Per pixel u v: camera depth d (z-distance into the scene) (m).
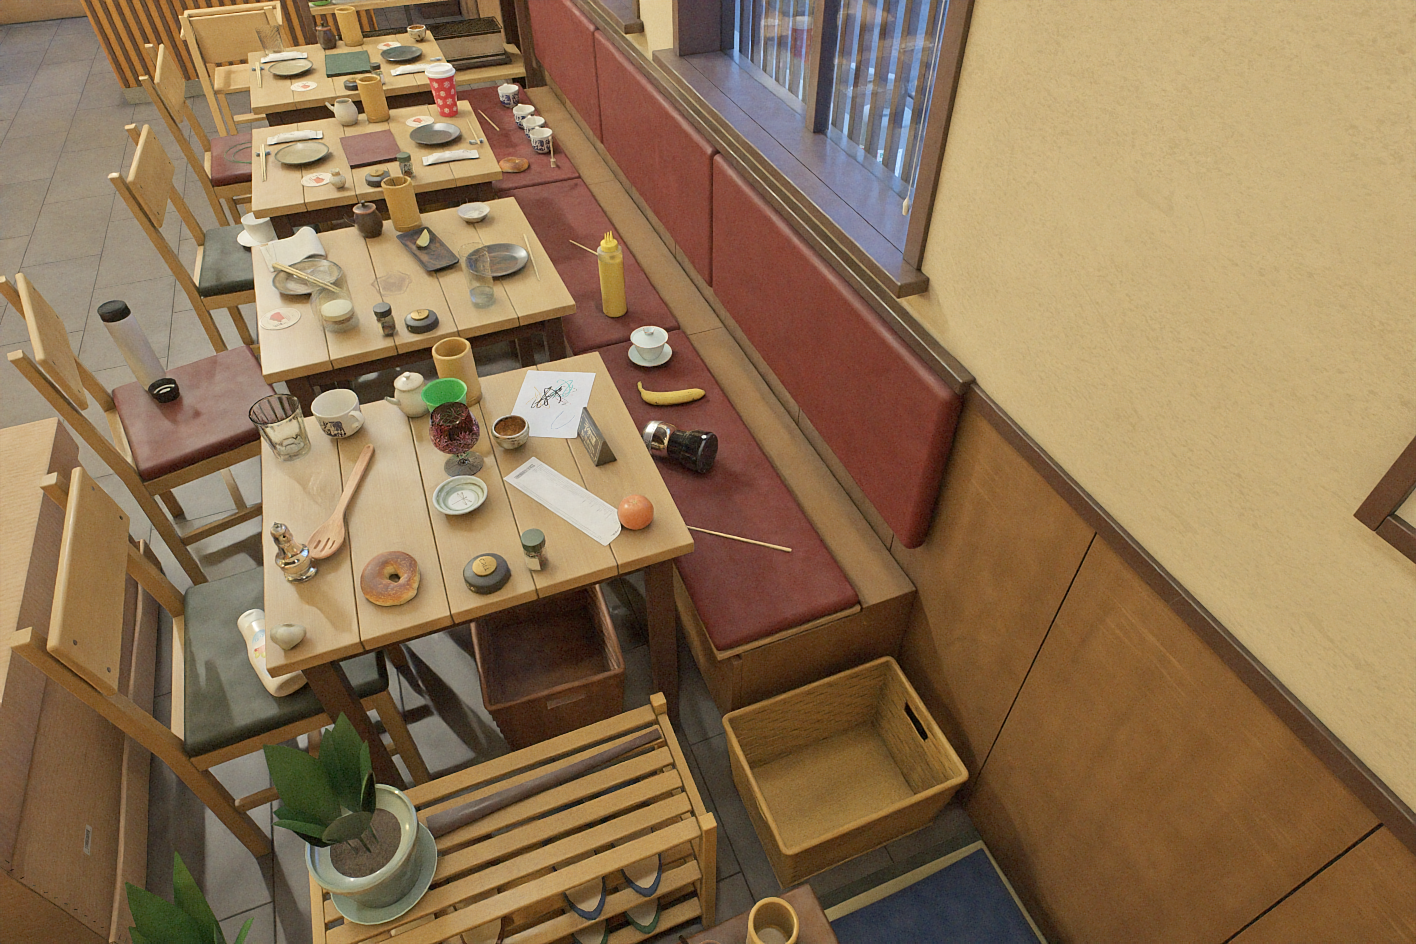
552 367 1.816
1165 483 1.058
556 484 1.556
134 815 1.756
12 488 1.786
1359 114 0.741
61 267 3.459
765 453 2.054
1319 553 0.887
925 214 1.368
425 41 3.361
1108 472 1.147
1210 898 1.179
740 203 1.972
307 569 1.400
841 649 1.801
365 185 2.444
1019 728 1.529
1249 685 1.003
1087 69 1.003
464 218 2.254
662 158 2.424
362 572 1.377
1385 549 0.821
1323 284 0.810
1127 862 1.334
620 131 2.757
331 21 4.831
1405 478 0.764
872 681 1.851
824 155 1.767
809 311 1.776
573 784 1.402
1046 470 1.249
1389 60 0.709
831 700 1.836
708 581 1.723
